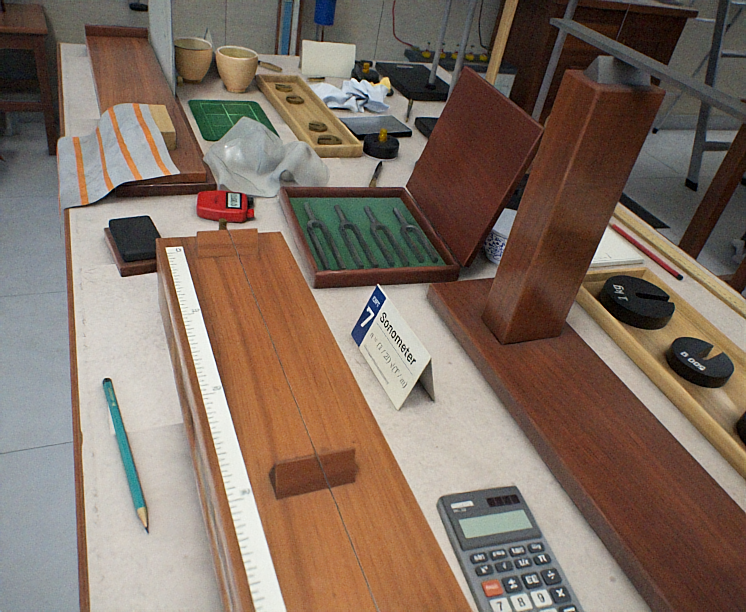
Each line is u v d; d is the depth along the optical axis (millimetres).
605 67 547
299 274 628
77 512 485
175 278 589
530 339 714
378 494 434
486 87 833
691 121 4280
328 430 473
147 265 729
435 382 669
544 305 686
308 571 381
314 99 1254
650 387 722
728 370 733
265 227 861
